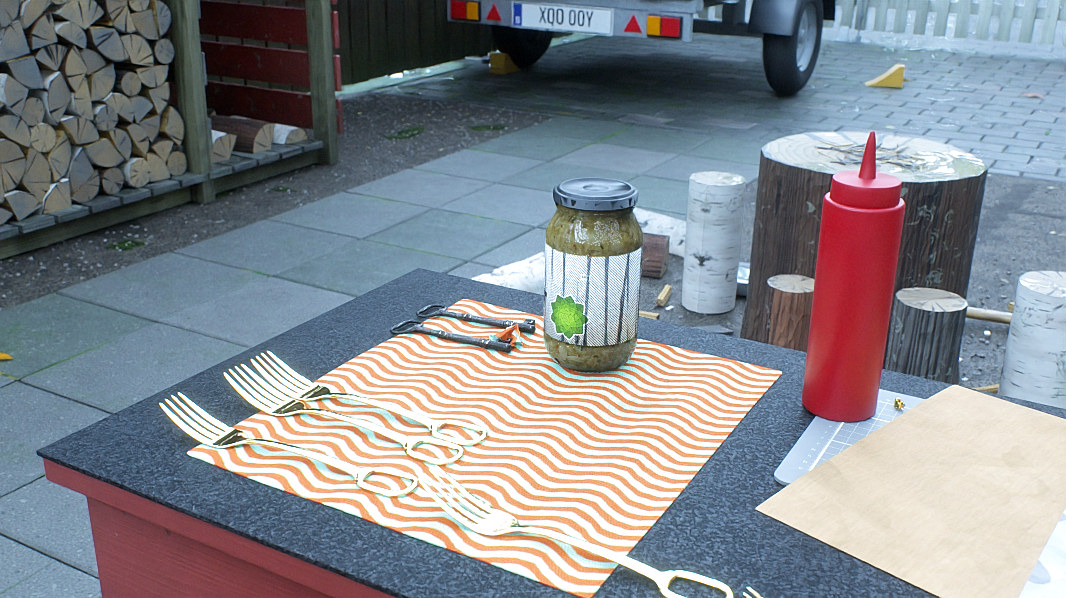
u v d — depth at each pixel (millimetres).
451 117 4481
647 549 639
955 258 1981
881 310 759
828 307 764
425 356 892
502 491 696
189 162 3197
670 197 3377
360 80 4921
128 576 769
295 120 3763
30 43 2669
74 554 1556
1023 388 1813
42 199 2784
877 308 756
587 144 4042
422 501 683
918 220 1915
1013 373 1825
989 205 3354
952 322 1709
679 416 798
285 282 2612
